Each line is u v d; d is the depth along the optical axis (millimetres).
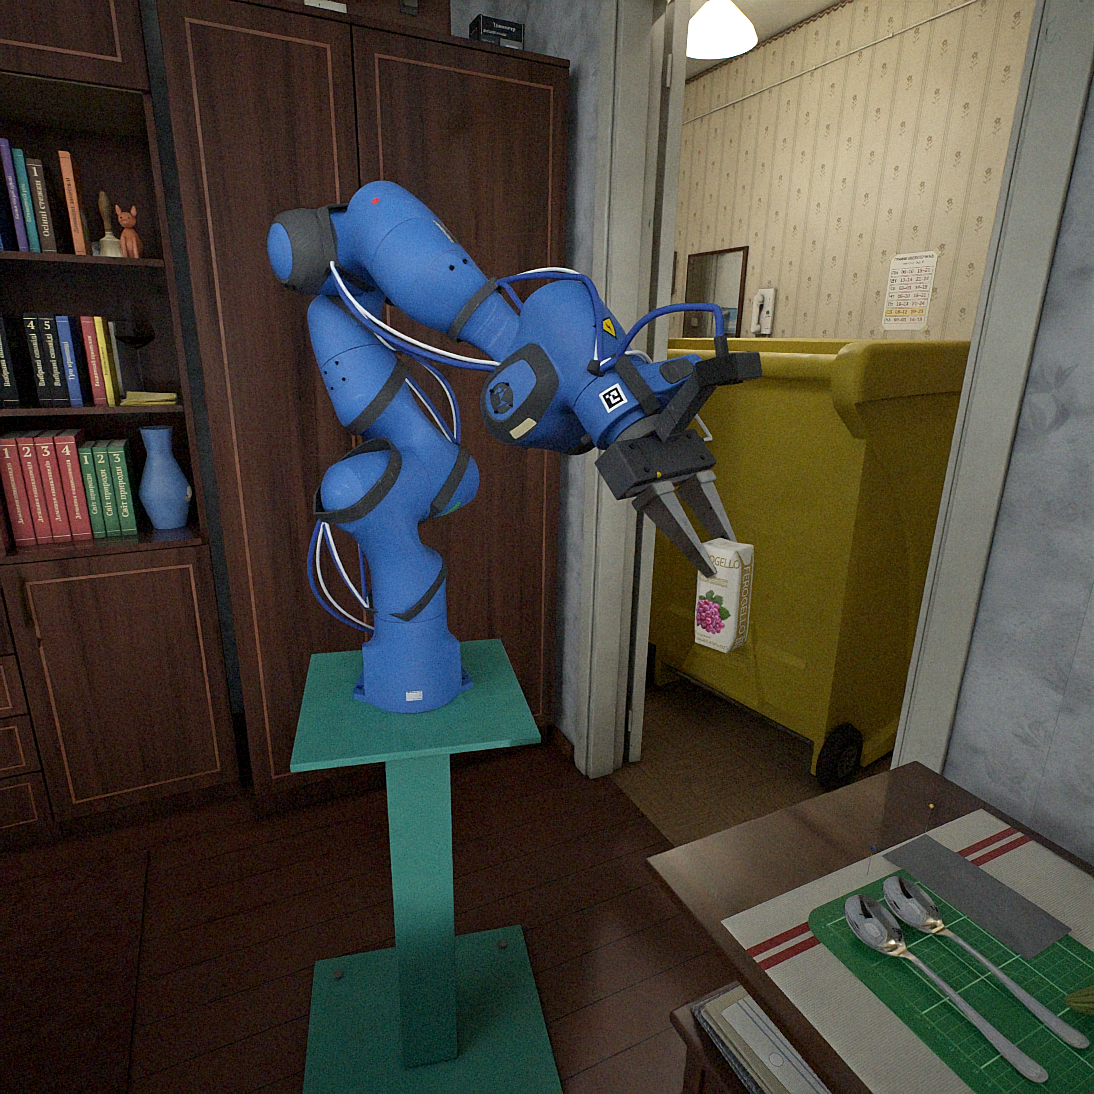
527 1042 1312
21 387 1627
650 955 1516
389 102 1543
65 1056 1279
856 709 2094
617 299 1718
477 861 1778
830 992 597
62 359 1616
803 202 3260
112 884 1677
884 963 622
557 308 698
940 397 1886
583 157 1752
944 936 652
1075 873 736
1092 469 817
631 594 2005
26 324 1561
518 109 1668
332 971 1451
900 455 1838
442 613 1045
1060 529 855
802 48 3167
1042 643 889
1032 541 886
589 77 1687
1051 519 863
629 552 1960
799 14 3091
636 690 2115
